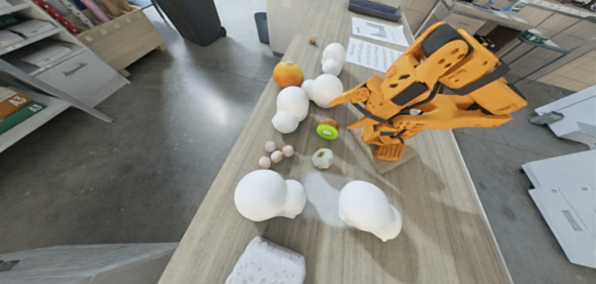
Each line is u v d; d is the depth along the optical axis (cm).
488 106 16.1
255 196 18.6
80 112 120.4
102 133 114.1
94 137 111.7
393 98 16.5
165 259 69.2
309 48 53.1
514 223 122.7
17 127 87.6
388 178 30.7
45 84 85.8
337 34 62.0
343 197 22.5
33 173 94.9
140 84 143.3
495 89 14.6
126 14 133.2
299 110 29.7
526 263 108.0
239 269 16.8
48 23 94.4
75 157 103.0
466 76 13.9
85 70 113.5
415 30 226.4
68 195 91.6
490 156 158.3
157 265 65.0
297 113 30.0
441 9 182.6
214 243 21.5
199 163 112.5
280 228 23.6
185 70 161.6
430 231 26.5
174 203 97.1
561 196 119.9
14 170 94.4
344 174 29.8
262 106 36.1
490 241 27.0
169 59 167.0
